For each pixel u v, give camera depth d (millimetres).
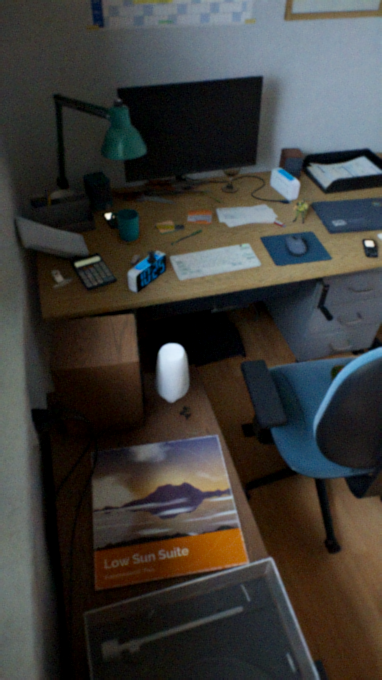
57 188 2028
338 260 1722
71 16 1621
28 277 1692
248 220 1893
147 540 1004
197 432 1203
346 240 1814
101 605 920
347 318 2118
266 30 1820
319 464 1432
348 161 2276
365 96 2122
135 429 1205
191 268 1636
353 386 1041
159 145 1749
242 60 1872
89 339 1072
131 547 993
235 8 1739
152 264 1563
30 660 487
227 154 1858
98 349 1050
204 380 2242
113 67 1765
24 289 1502
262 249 1759
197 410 1251
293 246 1715
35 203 1759
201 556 983
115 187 2097
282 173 2019
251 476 1898
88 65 1738
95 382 1055
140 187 2069
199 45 1793
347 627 1531
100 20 1651
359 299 2048
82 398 1087
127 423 1183
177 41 1763
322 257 1728
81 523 1032
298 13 1791
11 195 1631
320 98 2070
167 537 1009
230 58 1855
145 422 1221
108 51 1724
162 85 1625
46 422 960
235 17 1759
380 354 997
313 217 1926
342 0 1811
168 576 954
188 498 1072
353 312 2100
